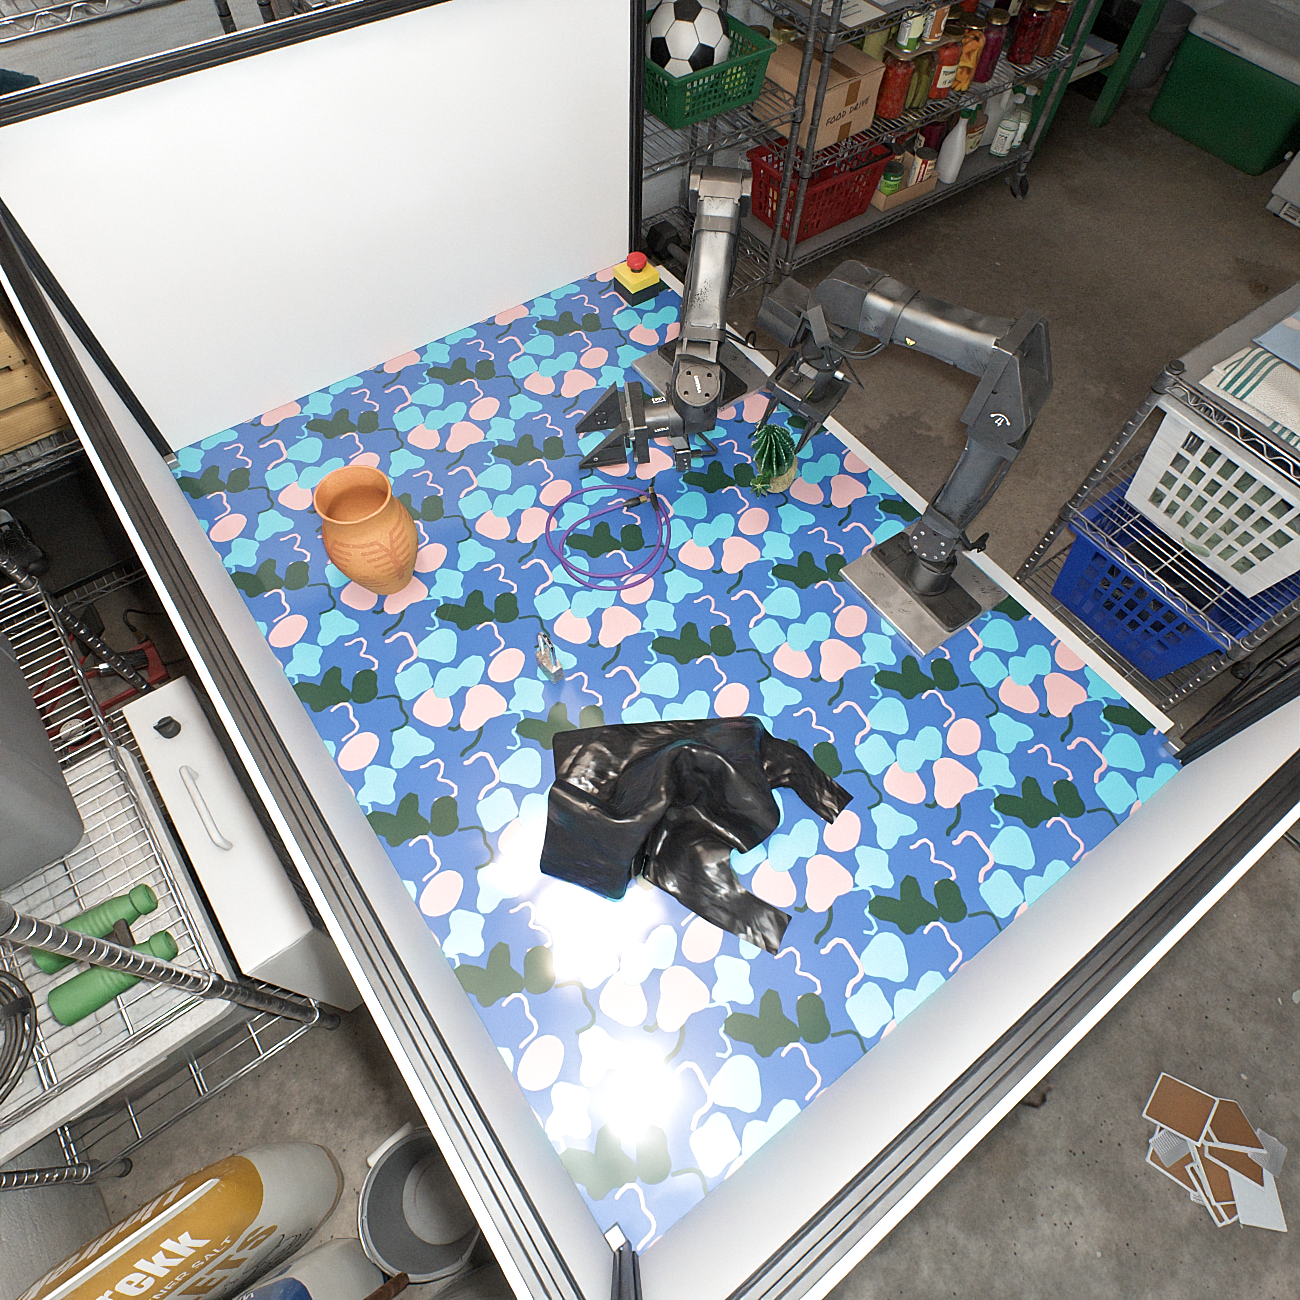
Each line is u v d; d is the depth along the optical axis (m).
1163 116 3.350
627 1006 0.996
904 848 1.105
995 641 1.274
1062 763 1.174
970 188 3.117
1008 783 1.156
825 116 2.262
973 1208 1.485
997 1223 1.475
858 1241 0.428
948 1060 0.641
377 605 1.274
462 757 1.152
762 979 1.016
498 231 1.487
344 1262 1.245
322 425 1.461
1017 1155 1.529
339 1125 1.521
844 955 1.033
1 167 0.999
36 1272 1.216
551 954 1.023
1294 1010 1.671
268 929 1.185
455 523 1.359
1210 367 1.415
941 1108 0.460
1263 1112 1.576
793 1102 0.949
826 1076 0.964
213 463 1.409
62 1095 1.154
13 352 1.460
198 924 1.276
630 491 1.404
